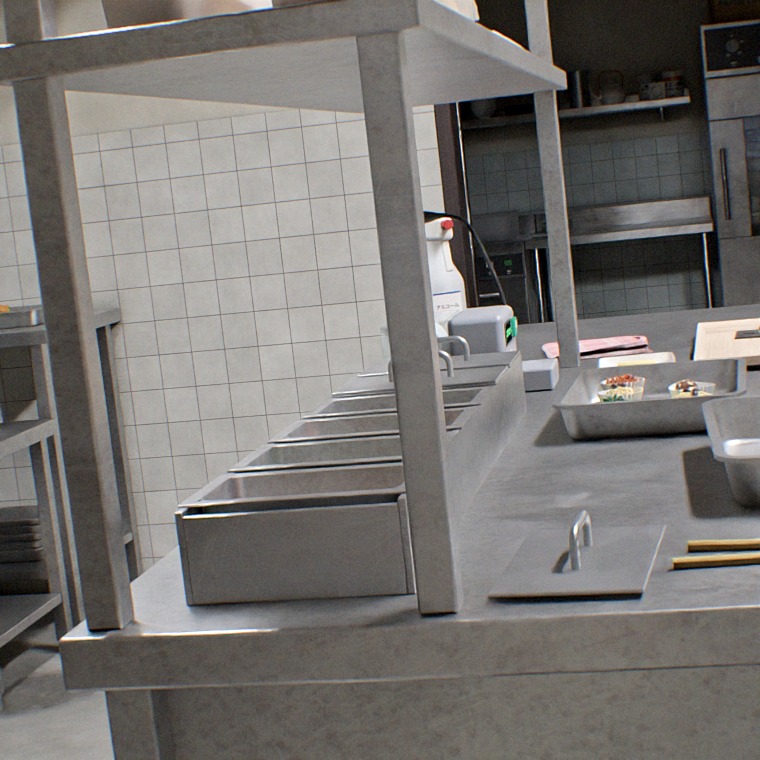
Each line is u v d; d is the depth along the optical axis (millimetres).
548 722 1062
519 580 1070
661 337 2381
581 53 7014
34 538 4207
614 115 7028
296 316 4361
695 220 6714
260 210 4335
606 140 7052
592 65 7013
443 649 1019
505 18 7057
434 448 1016
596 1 6966
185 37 1001
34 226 1048
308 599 1107
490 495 1387
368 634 1028
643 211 7009
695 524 1199
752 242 6498
